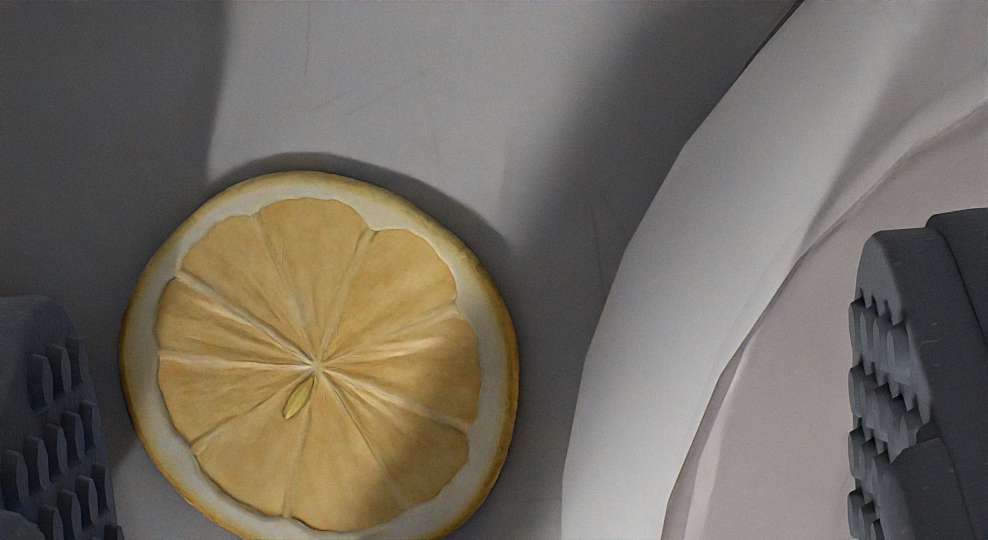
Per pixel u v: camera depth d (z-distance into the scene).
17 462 0.108
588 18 0.278
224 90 0.292
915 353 0.107
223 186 0.295
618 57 0.278
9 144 0.301
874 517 0.125
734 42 0.274
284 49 0.288
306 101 0.289
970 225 0.115
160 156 0.296
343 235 0.290
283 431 0.298
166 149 0.295
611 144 0.281
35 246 0.303
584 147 0.282
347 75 0.287
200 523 0.307
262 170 0.293
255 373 0.297
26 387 0.114
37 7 0.295
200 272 0.295
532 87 0.282
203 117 0.293
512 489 0.295
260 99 0.291
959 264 0.113
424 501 0.296
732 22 0.274
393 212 0.287
